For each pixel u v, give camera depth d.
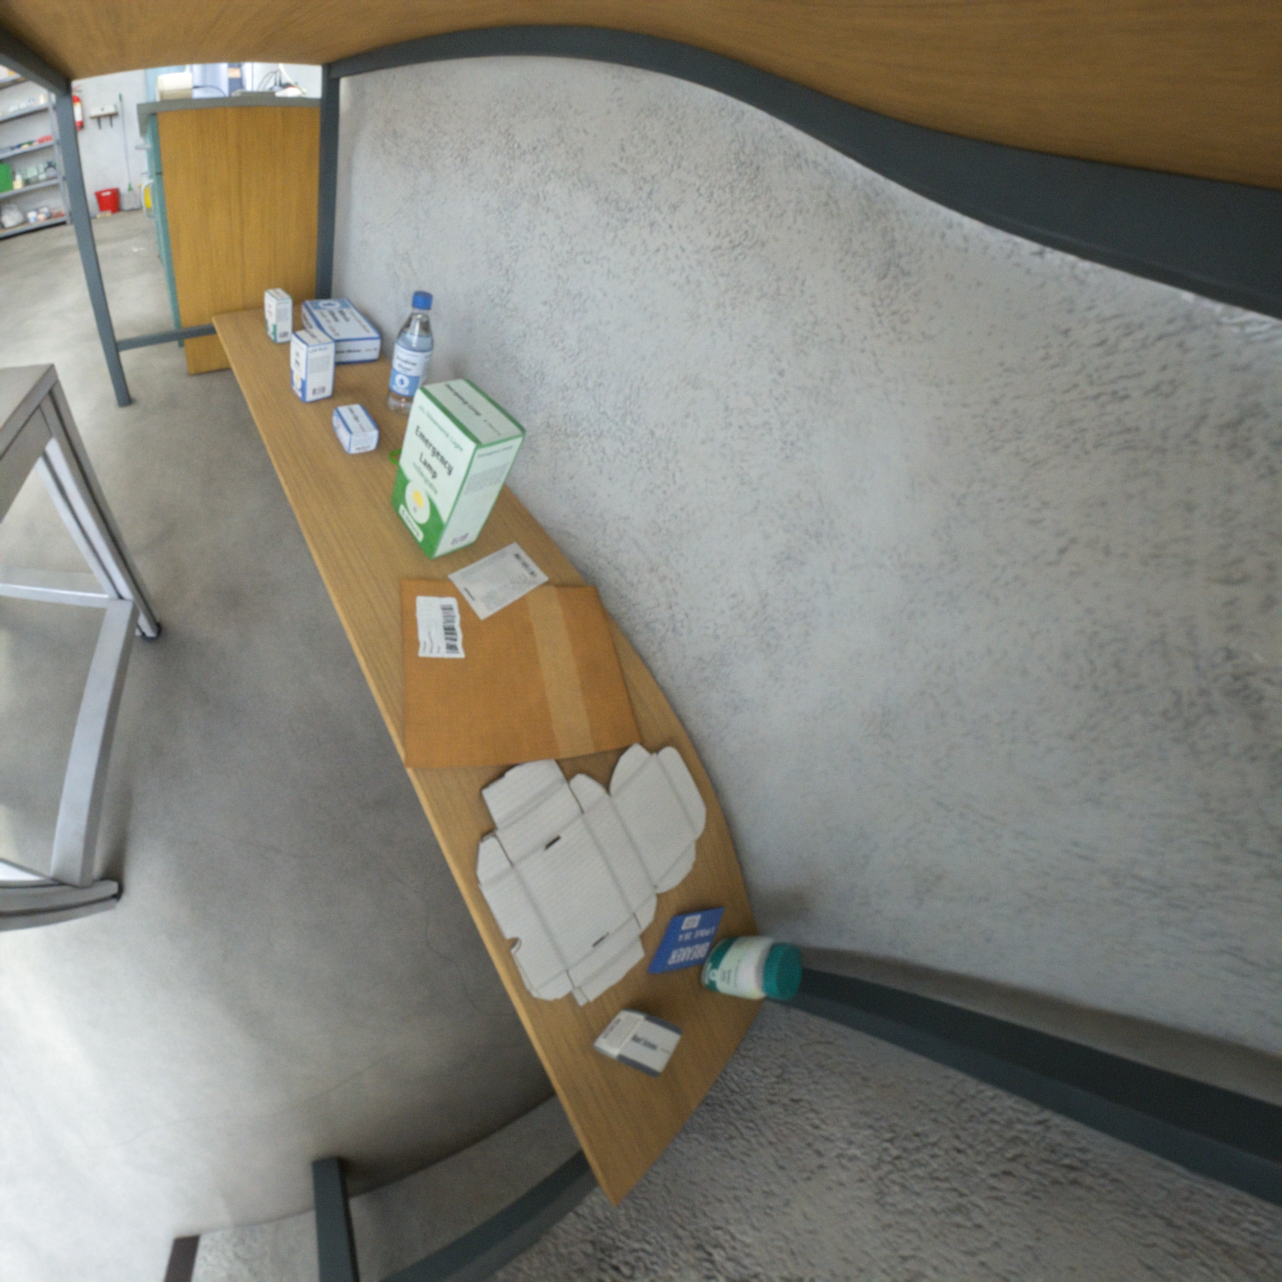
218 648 0.625
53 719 0.519
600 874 0.208
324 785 0.475
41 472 0.371
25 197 3.593
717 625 0.302
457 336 0.699
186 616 0.665
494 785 0.303
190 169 0.847
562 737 0.326
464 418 0.409
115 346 0.993
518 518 0.555
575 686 0.368
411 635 0.430
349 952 0.299
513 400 0.602
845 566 0.131
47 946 0.254
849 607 0.116
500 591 0.465
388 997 0.235
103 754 0.393
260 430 0.709
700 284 0.272
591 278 0.408
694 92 0.162
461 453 0.400
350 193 0.919
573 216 0.400
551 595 0.456
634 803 0.254
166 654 0.614
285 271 1.101
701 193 0.227
